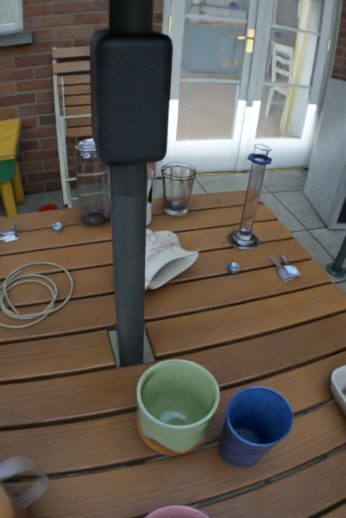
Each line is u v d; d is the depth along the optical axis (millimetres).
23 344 508
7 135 1704
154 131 306
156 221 779
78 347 512
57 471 363
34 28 1665
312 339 540
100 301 588
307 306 598
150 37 256
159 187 2414
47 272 638
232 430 327
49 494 337
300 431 415
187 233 750
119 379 475
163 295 607
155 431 333
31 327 534
